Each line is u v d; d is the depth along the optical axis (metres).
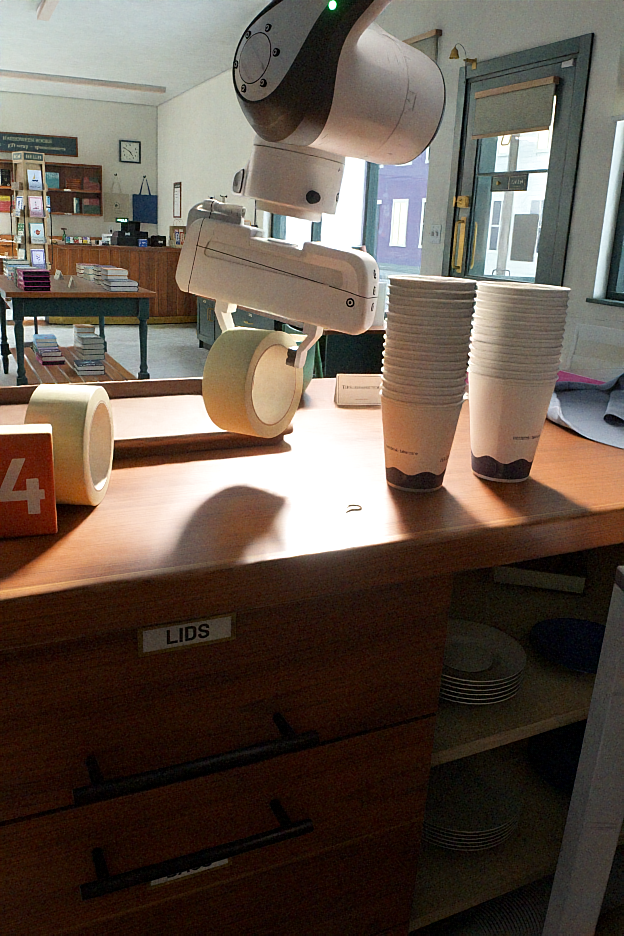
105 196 10.755
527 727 0.850
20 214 6.756
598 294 3.796
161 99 10.162
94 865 0.604
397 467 0.740
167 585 0.541
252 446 0.873
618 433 1.010
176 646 0.593
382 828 0.758
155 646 0.585
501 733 0.834
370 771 0.726
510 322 0.725
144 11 5.957
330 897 0.756
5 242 9.891
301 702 0.664
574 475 0.824
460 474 0.807
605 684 0.656
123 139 10.669
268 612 0.621
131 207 10.991
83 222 10.770
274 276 0.714
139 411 0.998
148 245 9.217
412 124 0.593
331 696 0.677
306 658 0.652
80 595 0.515
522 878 0.937
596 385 1.259
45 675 0.553
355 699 0.690
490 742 0.830
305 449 0.871
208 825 0.660
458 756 0.814
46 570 0.538
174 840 0.649
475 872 0.940
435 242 4.953
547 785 1.102
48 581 0.521
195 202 9.485
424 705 0.731
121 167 10.769
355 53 0.527
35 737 0.564
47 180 10.207
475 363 0.767
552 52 3.843
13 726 0.554
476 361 0.764
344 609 0.654
